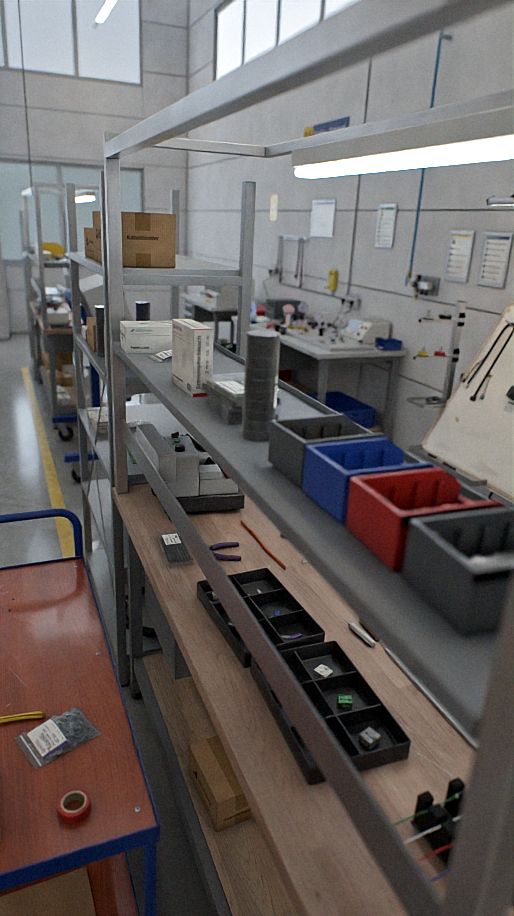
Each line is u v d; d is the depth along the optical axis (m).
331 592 1.618
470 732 0.510
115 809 1.109
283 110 6.593
